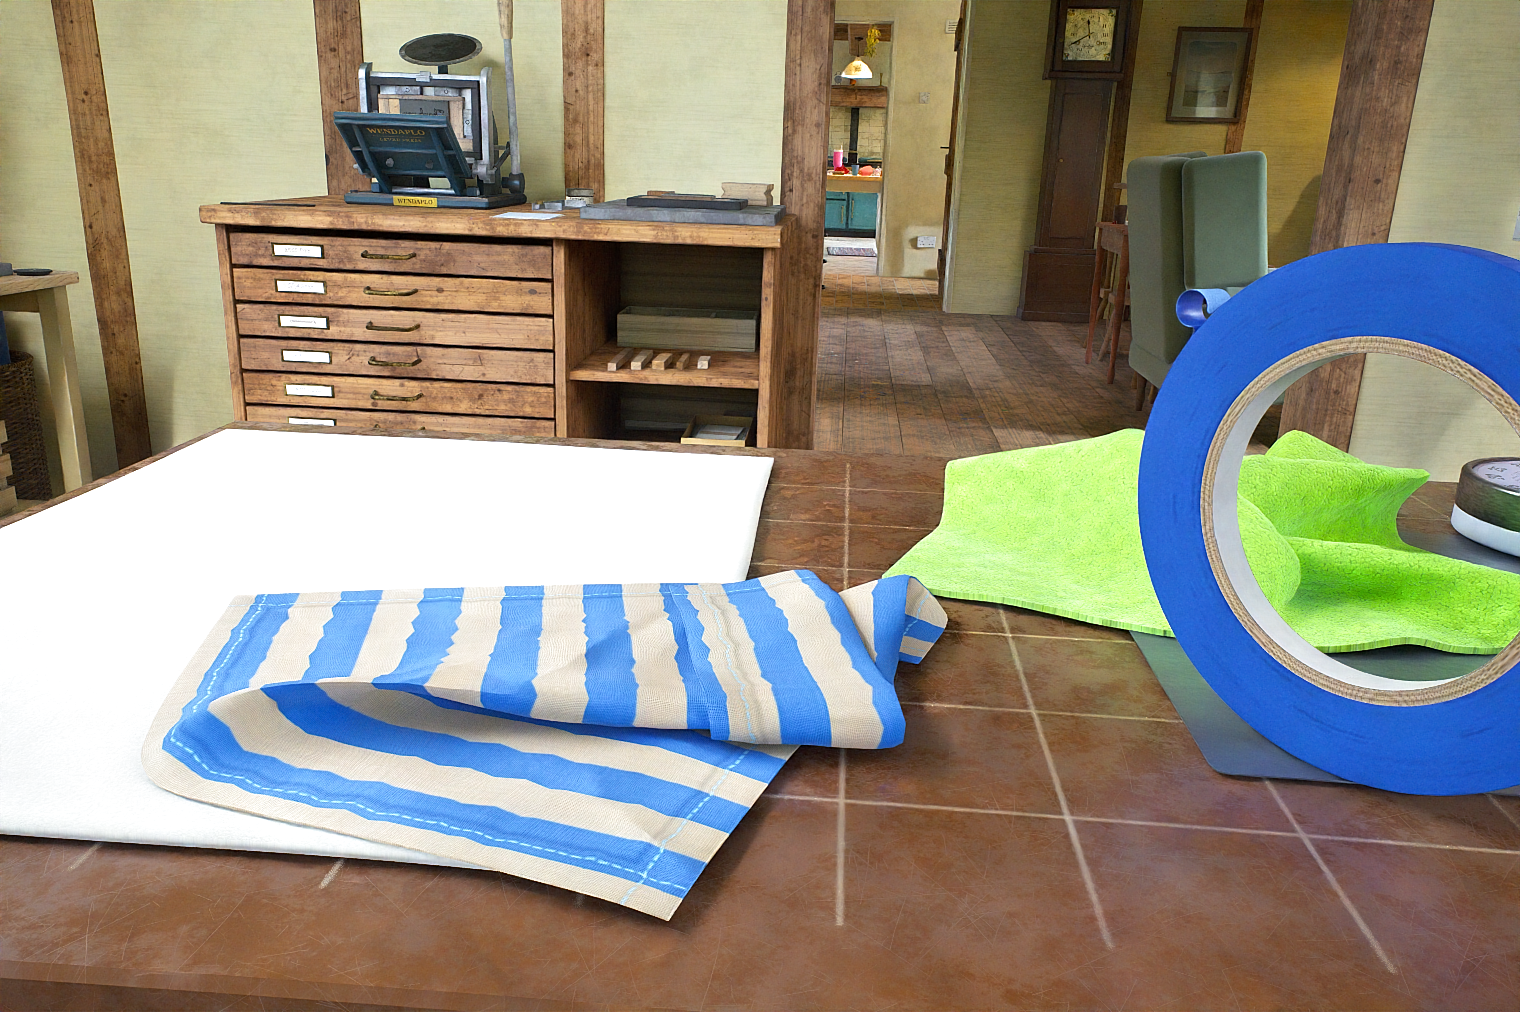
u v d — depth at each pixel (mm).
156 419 2956
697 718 280
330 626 341
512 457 533
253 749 268
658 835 243
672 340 2553
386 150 2331
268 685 271
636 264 2731
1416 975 218
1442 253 246
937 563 415
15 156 2797
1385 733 270
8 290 2290
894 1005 205
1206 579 305
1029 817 264
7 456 2497
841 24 12274
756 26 2586
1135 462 422
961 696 321
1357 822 267
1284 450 454
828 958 216
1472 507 461
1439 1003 211
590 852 236
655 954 215
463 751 274
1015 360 6063
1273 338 280
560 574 391
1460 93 2517
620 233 2147
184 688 300
